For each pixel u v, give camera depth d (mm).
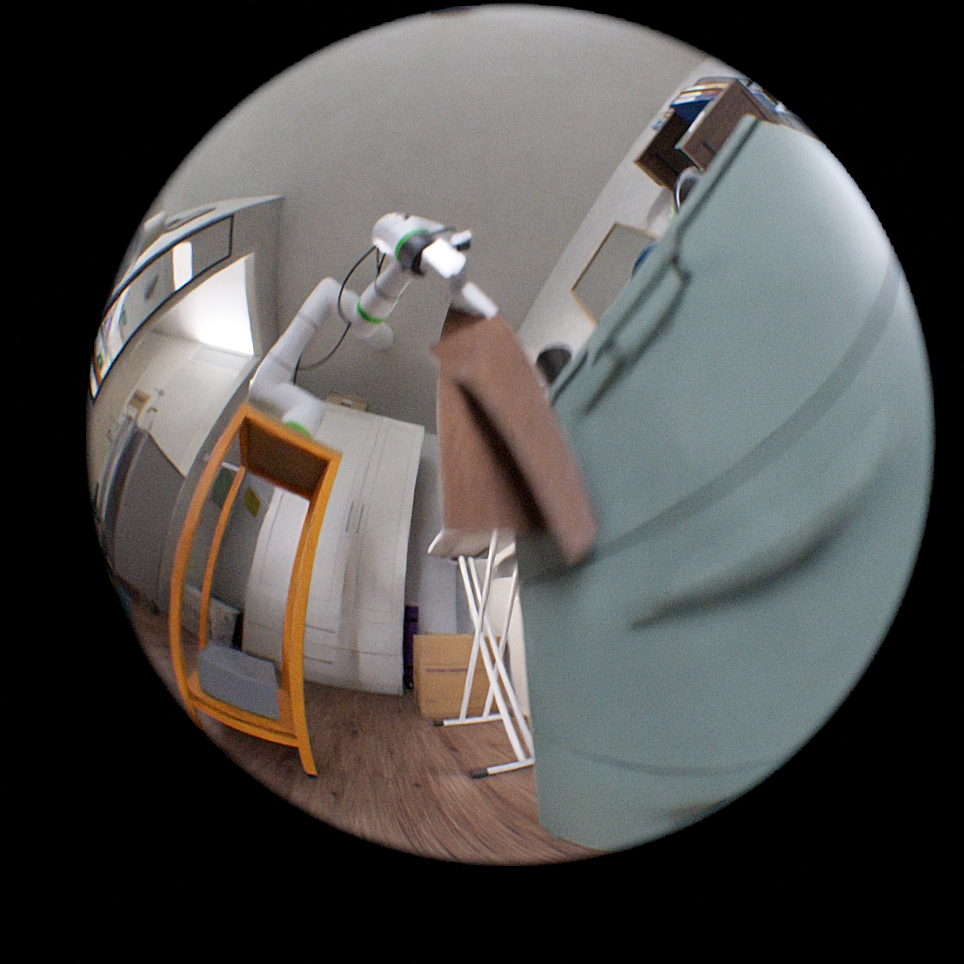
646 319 251
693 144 299
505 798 184
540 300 1762
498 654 725
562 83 575
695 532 159
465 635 1312
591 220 1278
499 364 290
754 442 131
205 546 922
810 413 95
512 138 935
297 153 646
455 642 973
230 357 1625
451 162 1035
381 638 1108
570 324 1286
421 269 505
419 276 526
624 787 72
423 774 258
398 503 1700
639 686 141
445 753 397
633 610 184
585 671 199
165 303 340
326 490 563
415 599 1822
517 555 395
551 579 302
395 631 1172
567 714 187
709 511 153
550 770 149
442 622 1792
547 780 140
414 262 473
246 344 1676
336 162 836
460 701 787
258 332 1377
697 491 167
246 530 1381
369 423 1969
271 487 1715
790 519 76
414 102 633
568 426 354
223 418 1173
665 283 228
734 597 112
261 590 891
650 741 97
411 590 1855
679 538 170
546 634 274
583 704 178
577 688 196
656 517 196
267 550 1053
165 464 535
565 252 1540
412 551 2071
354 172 941
